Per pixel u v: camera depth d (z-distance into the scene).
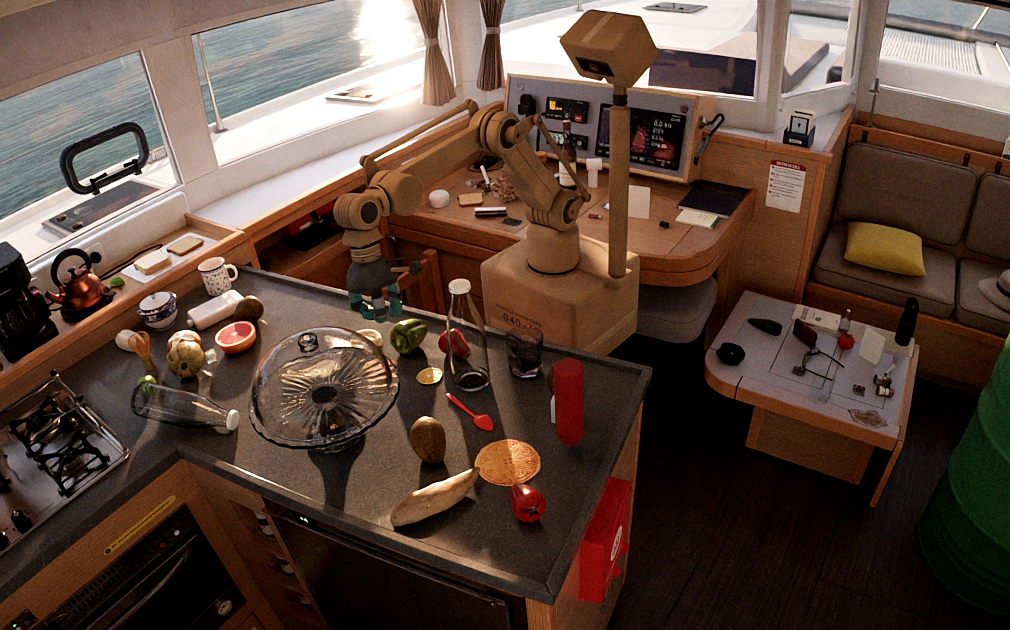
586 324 1.798
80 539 1.138
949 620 1.739
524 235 2.349
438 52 2.783
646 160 2.619
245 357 1.587
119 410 1.430
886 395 2.088
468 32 2.880
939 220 2.756
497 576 1.025
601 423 1.333
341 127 2.631
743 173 2.568
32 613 1.058
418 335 1.529
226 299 1.765
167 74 1.988
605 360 1.481
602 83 2.630
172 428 1.372
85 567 1.159
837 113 2.862
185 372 1.496
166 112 2.034
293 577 1.492
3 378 1.418
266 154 2.421
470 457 1.273
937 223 2.766
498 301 1.931
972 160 2.614
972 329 2.416
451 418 1.370
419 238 2.568
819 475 2.312
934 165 2.683
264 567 1.518
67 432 1.356
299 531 1.250
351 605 1.376
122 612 1.236
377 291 1.232
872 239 2.683
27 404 1.459
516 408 1.385
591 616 1.486
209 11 2.016
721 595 1.938
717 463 2.411
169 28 1.932
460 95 3.044
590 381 1.445
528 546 1.090
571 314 1.739
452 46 2.889
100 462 1.273
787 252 2.637
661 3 5.803
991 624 1.696
